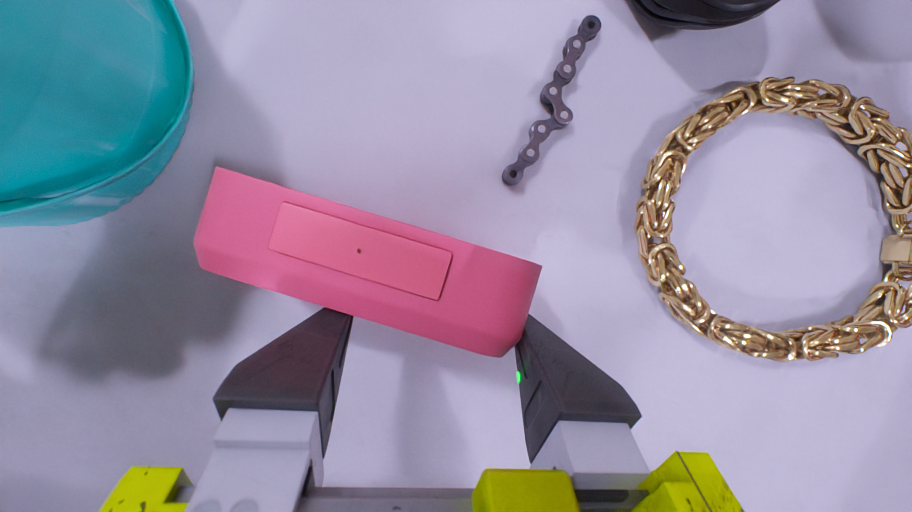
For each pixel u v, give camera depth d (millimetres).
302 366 102
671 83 195
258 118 197
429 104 196
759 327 194
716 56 194
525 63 195
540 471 85
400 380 196
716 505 90
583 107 195
